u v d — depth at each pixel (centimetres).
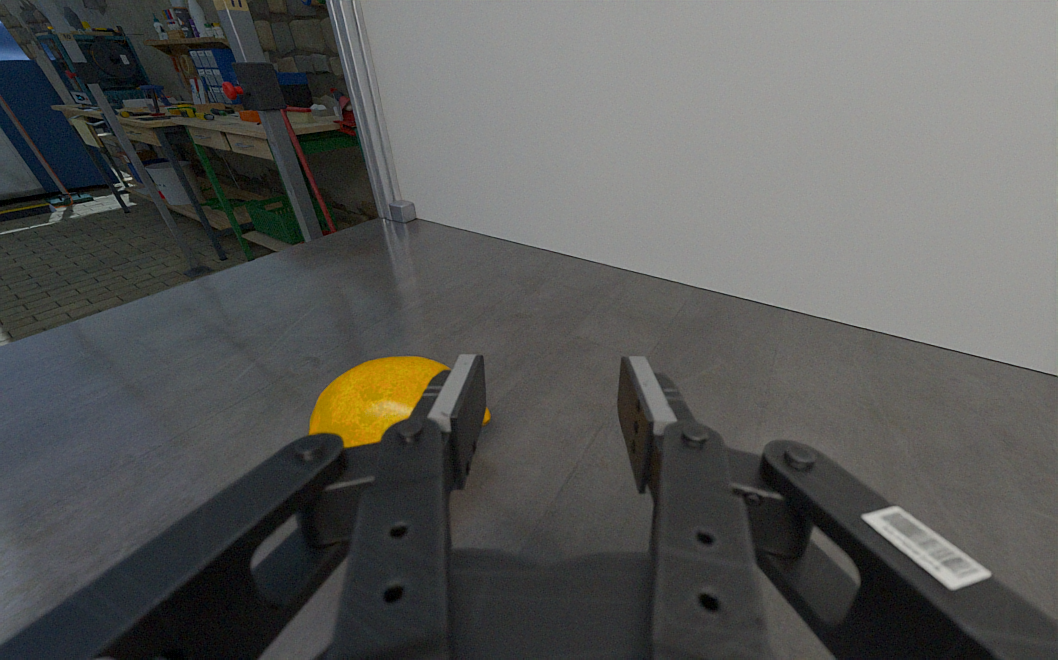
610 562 5.7
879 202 32.5
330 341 36.2
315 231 95.3
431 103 51.6
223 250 262.1
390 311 40.5
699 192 39.5
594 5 36.4
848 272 36.0
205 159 212.5
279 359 34.0
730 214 38.9
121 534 21.5
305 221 92.7
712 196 39.0
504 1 40.5
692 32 33.6
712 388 30.8
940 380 31.5
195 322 38.9
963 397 29.9
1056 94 25.2
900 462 25.1
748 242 39.3
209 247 266.1
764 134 34.4
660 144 39.2
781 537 7.6
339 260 50.9
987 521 21.9
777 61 31.6
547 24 39.4
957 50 26.5
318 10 201.9
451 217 60.0
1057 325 30.4
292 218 218.8
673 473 7.2
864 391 30.5
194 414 28.8
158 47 264.8
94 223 307.1
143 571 5.4
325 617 18.2
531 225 52.6
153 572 5.4
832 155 32.6
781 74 31.8
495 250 53.4
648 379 10.6
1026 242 29.1
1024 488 23.6
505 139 48.3
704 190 39.1
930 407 29.1
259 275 47.4
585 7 36.9
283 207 247.9
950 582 5.2
